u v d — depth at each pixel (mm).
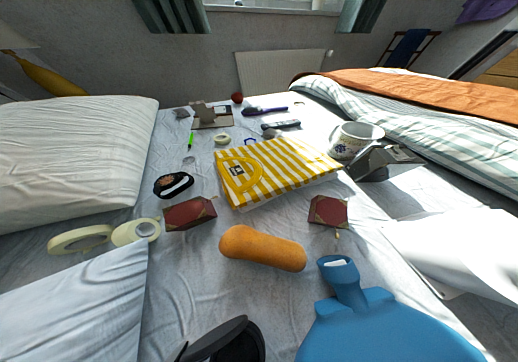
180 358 94
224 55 957
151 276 166
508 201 242
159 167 302
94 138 226
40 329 87
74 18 623
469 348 104
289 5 909
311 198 245
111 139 239
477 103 396
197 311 146
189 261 177
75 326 92
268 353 127
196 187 262
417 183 270
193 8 675
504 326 140
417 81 576
